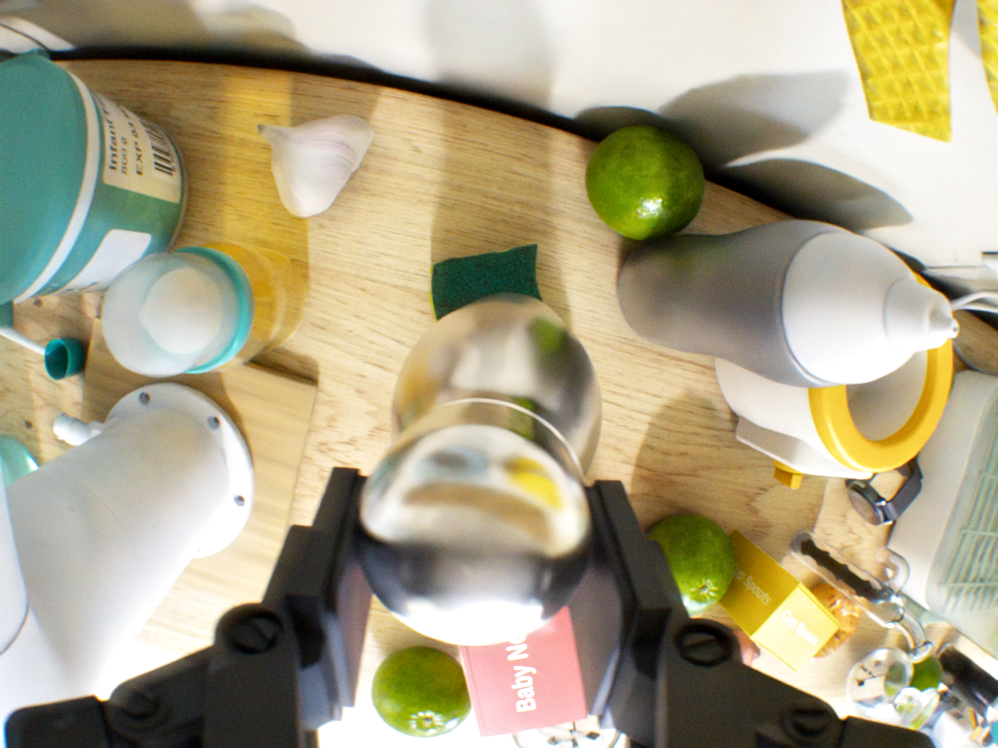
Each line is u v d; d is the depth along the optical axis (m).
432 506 0.087
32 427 0.356
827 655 0.451
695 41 0.219
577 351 0.180
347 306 0.377
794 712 0.067
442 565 0.087
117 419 0.343
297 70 0.379
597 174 0.333
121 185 0.251
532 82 0.331
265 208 0.359
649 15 0.209
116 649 0.185
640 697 0.079
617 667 0.087
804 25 0.170
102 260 0.269
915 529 0.425
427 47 0.304
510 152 0.373
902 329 0.163
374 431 0.392
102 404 0.352
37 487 0.190
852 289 0.178
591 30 0.239
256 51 0.341
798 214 0.436
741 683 0.069
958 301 0.371
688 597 0.363
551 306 0.393
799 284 0.199
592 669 0.096
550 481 0.090
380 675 0.374
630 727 0.082
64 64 0.311
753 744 0.058
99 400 0.351
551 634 0.250
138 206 0.279
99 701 0.060
